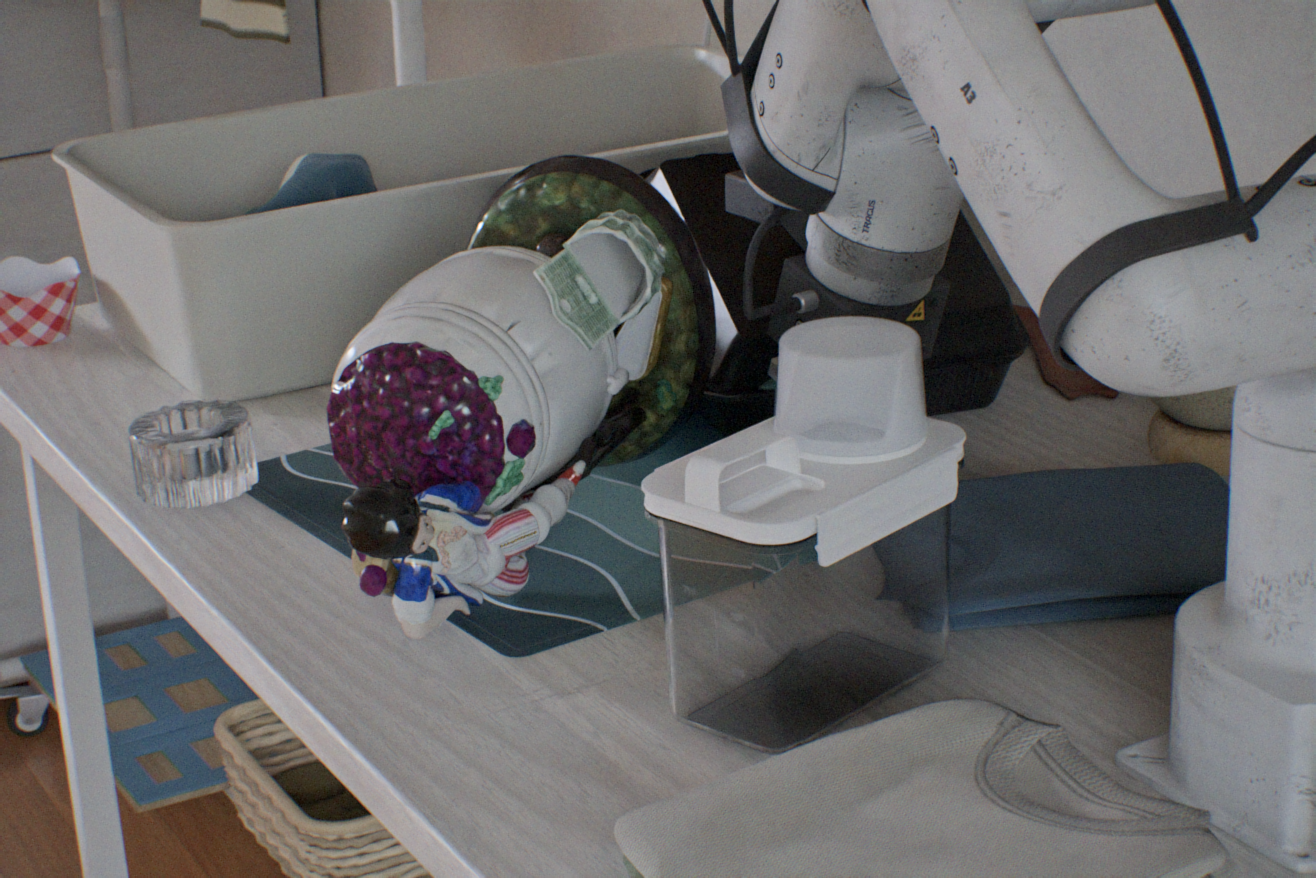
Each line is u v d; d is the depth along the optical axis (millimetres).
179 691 2860
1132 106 1718
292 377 1705
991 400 1623
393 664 1311
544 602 1373
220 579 1423
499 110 2016
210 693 2852
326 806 2574
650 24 2295
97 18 2875
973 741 1130
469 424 1321
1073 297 1009
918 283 1395
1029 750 1131
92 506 1575
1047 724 1150
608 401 1427
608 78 2055
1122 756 1173
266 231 1654
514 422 1331
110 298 1832
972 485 1458
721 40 1350
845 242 1375
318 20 3017
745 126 1342
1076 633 1312
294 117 1936
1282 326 1017
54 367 1784
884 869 1032
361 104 1959
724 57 2032
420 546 1278
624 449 1517
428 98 1985
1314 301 1020
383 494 1269
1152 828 1055
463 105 2000
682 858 1039
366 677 1298
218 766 2687
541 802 1168
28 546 3021
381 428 1333
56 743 2994
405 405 1322
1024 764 1120
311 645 1337
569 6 2429
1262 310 1009
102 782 1981
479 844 1134
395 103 1973
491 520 1339
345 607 1381
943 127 1074
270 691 1321
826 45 1270
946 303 1579
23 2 2827
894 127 1333
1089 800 1092
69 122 2895
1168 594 1328
